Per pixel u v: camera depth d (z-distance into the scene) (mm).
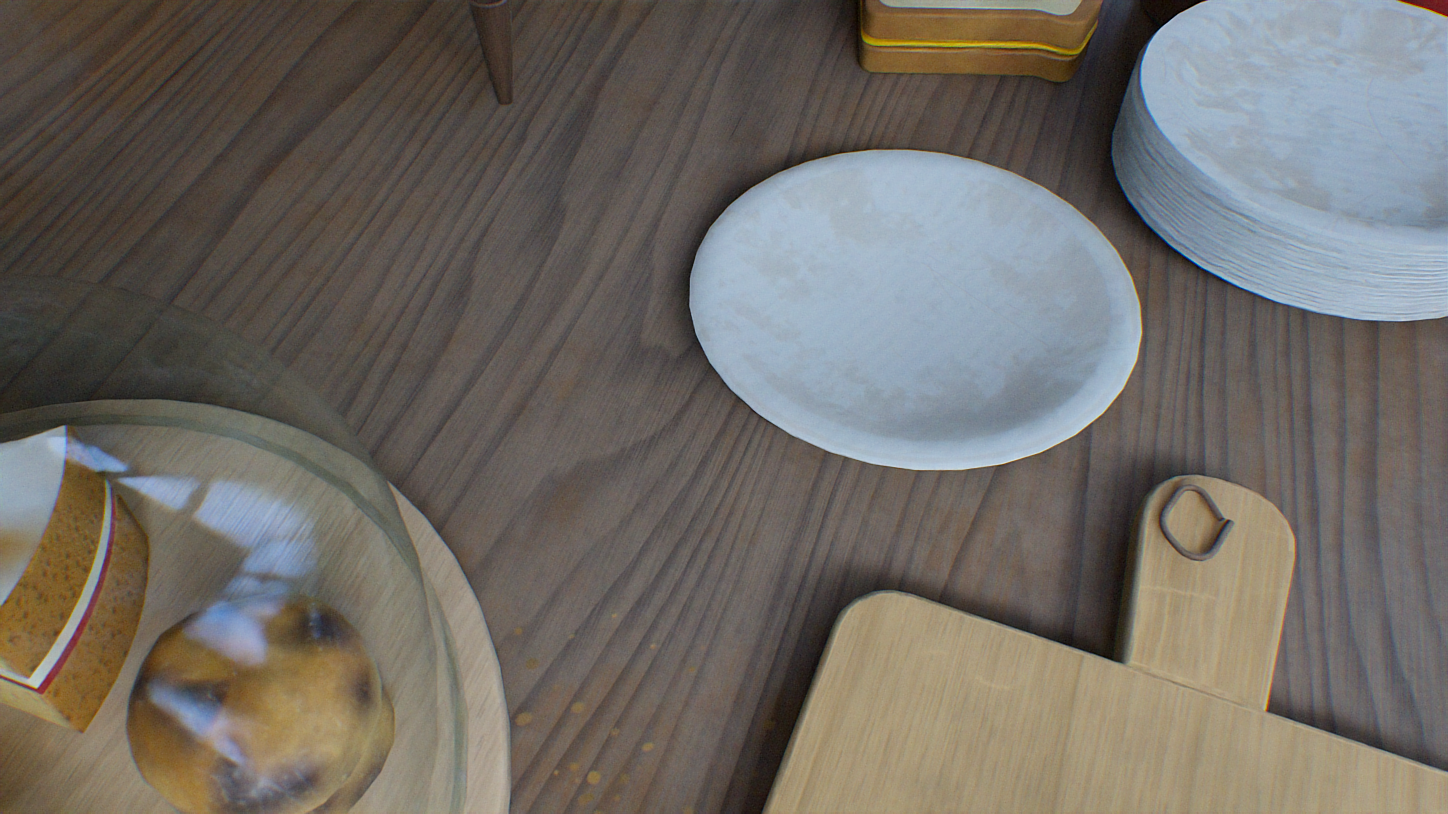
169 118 593
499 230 537
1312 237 460
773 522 436
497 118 589
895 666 379
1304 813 348
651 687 395
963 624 388
